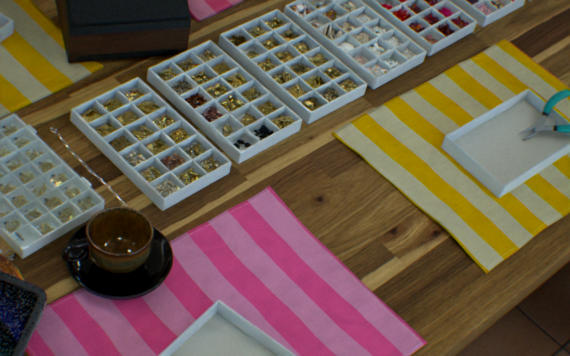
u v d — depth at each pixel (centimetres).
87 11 170.2
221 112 172.1
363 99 181.9
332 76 182.7
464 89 188.1
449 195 170.8
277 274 154.7
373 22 193.0
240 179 165.3
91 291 144.6
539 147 181.7
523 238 167.8
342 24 193.1
